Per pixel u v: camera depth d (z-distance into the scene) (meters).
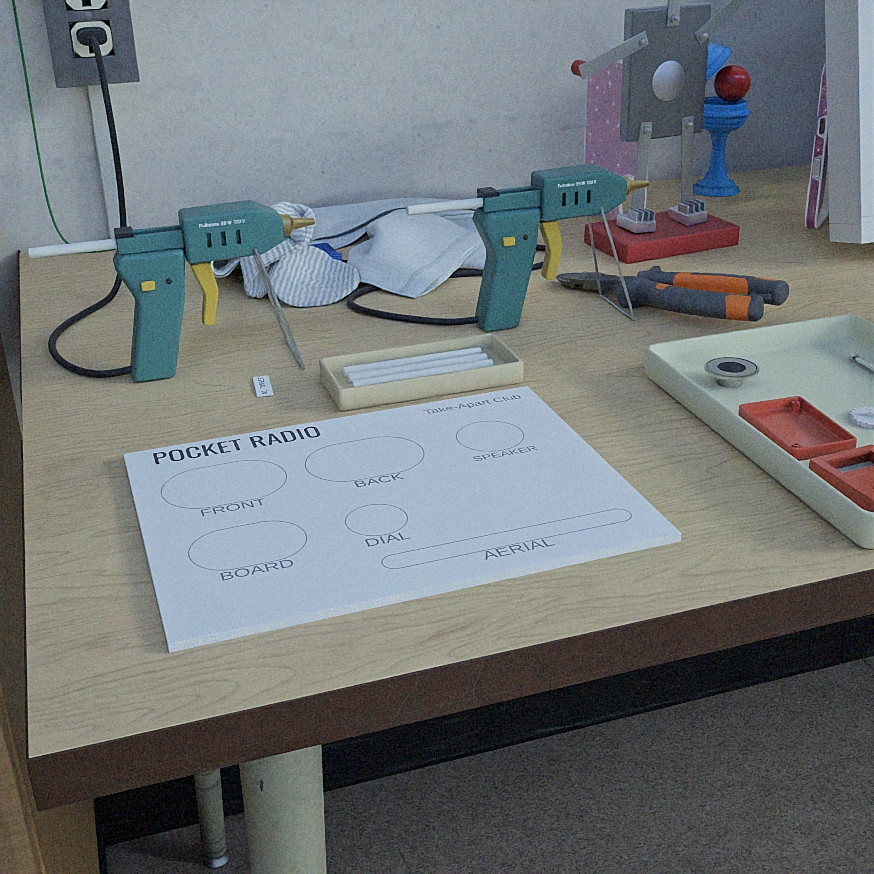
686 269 1.015
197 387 0.813
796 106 1.319
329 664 0.530
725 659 1.628
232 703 0.507
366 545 0.611
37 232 1.117
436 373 0.804
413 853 1.400
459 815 1.454
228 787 1.447
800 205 1.187
